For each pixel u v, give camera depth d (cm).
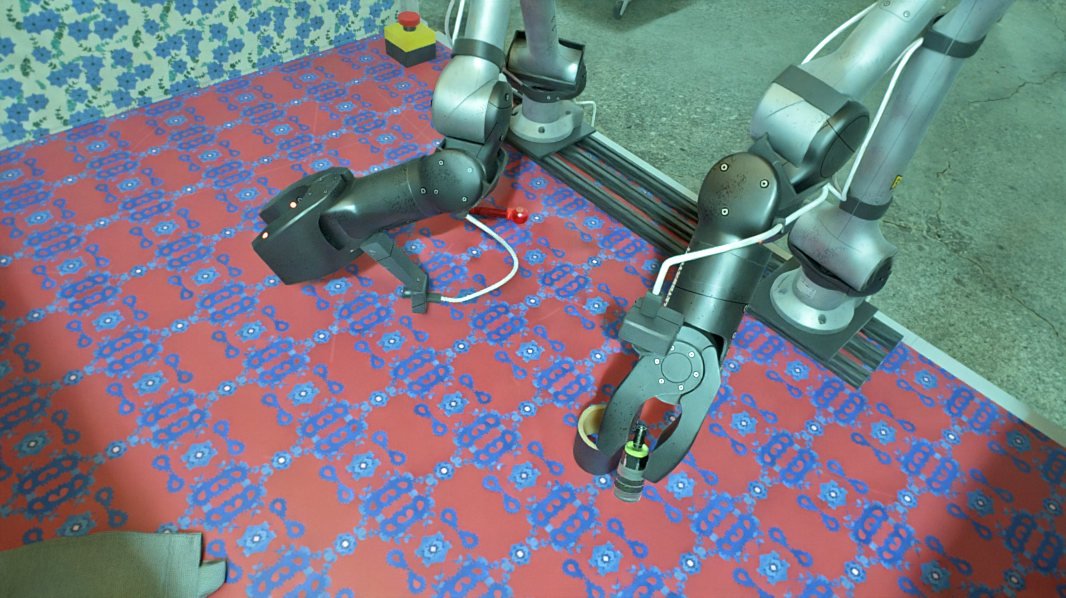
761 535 69.1
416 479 69.9
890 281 212.9
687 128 262.9
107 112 106.9
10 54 93.6
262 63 120.5
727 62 303.5
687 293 55.1
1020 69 327.4
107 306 81.5
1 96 95.7
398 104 117.2
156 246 89.0
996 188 254.4
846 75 51.2
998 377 189.5
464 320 85.2
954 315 205.0
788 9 350.1
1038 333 203.0
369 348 80.8
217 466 68.8
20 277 83.3
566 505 69.4
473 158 68.5
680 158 248.5
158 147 103.2
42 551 60.4
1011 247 230.6
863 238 76.9
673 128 261.9
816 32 334.1
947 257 223.7
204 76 114.5
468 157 68.2
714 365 53.5
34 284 82.7
